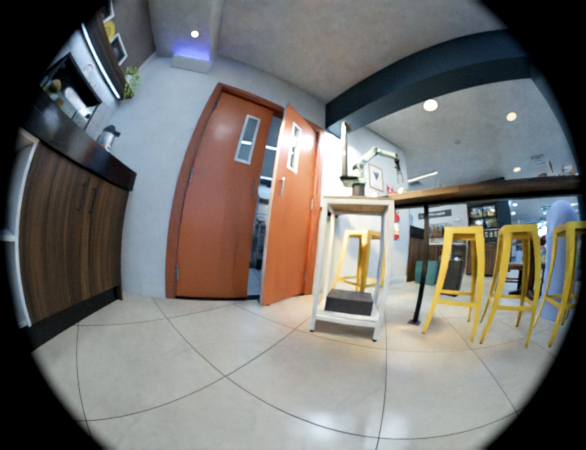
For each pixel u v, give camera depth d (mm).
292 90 1780
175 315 806
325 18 727
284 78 1672
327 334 914
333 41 1017
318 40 1033
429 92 953
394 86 1134
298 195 1699
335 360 636
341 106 1819
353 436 191
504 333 319
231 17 673
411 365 491
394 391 356
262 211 6713
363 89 1497
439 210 4220
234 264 1403
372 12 519
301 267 1780
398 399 306
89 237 407
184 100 1062
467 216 3199
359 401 347
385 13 476
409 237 2668
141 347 399
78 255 316
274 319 1087
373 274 2278
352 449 140
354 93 1624
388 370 501
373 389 398
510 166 1441
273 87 1616
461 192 722
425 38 554
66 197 223
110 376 151
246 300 1393
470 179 2859
